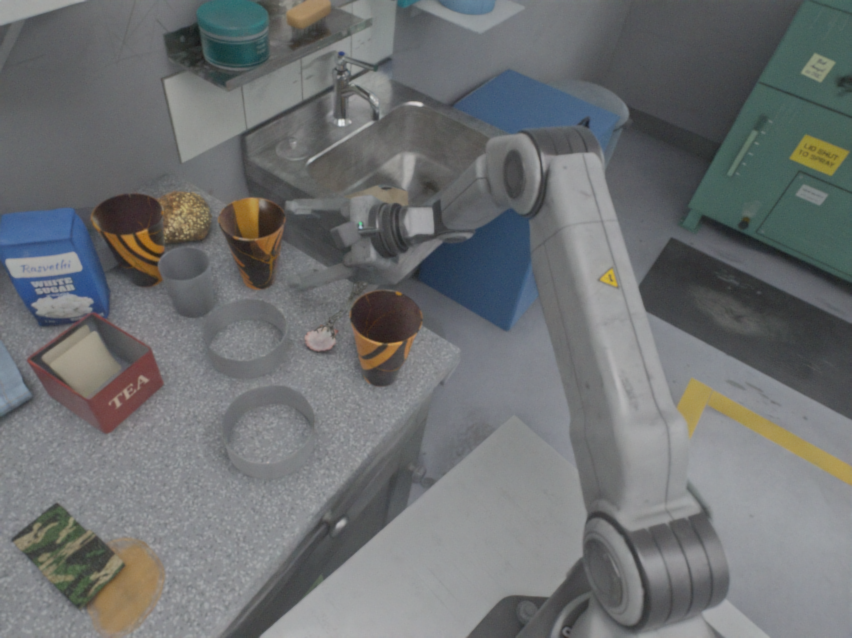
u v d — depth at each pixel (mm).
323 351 802
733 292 2331
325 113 1269
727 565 387
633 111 3034
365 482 848
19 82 751
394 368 734
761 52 2568
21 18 534
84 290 743
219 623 578
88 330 715
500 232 1815
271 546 627
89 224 895
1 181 795
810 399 2023
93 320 718
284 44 969
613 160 2865
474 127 1310
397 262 1062
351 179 1306
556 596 529
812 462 1855
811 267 2495
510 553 765
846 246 2229
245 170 1172
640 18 2767
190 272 818
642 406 396
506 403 1873
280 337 809
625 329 409
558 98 1808
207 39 870
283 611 848
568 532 792
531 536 783
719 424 1912
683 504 408
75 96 819
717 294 2312
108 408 666
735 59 2640
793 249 2350
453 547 762
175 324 803
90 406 642
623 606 389
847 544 1688
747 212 2372
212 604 585
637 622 390
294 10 978
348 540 949
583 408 433
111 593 581
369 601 708
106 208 782
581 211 428
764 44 2545
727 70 2683
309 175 1174
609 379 400
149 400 724
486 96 1767
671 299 2266
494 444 867
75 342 703
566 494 828
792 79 2025
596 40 2613
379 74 1360
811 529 1706
